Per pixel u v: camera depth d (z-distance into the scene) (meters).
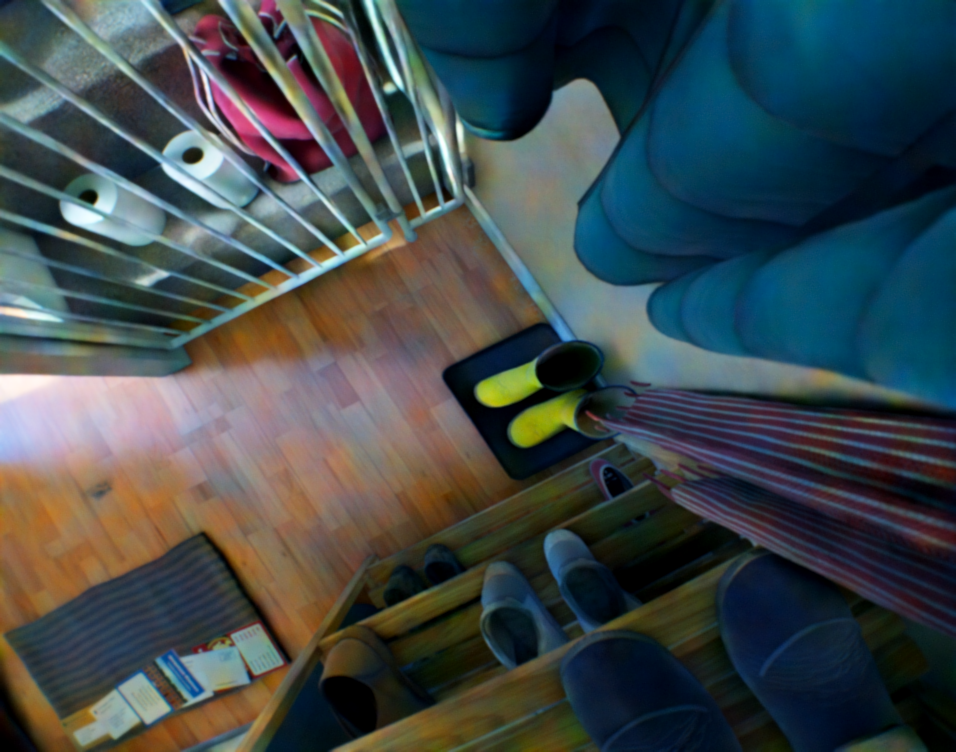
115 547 0.824
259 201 0.655
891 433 0.181
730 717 0.301
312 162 0.613
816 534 0.228
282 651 0.803
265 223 0.662
